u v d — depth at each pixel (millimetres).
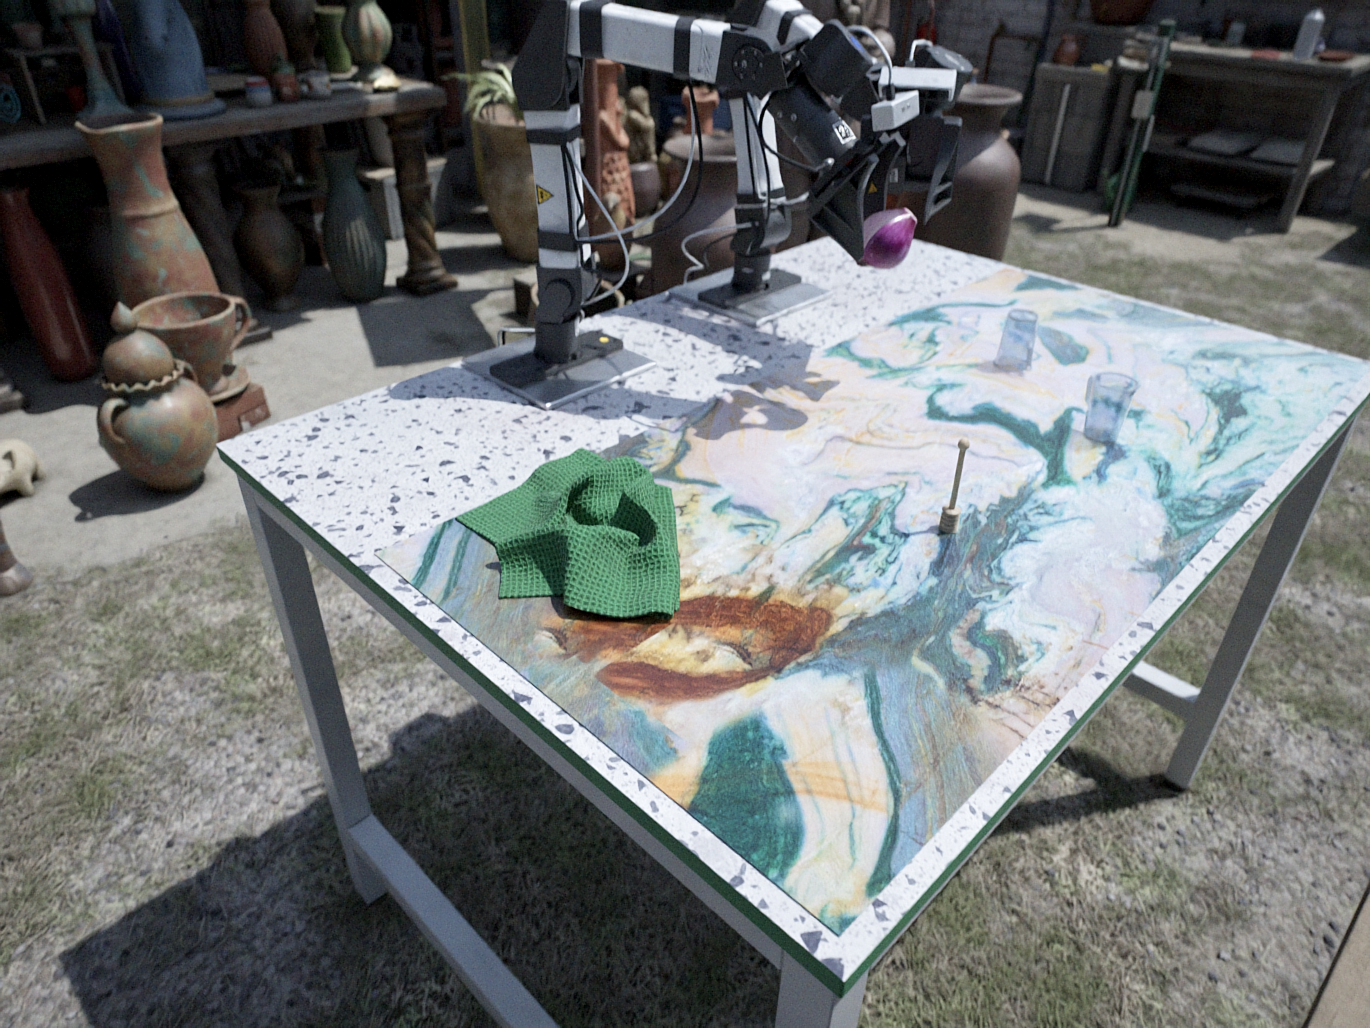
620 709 790
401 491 1075
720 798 713
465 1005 1499
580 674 824
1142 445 1181
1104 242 4858
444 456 1142
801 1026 680
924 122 1169
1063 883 1698
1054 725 783
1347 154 5210
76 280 4211
